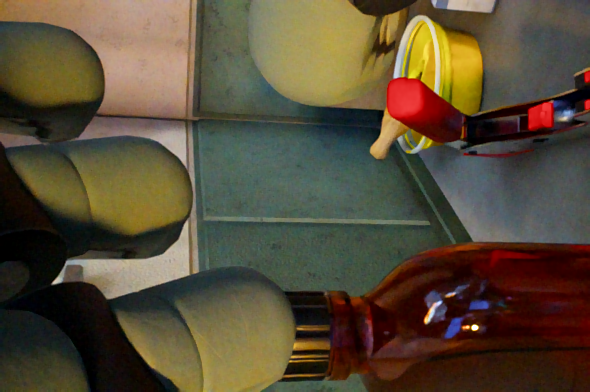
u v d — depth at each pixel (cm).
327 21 7.1
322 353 25.2
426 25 63.8
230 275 7.2
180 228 8.1
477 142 53.8
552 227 49.7
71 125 8.7
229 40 80.6
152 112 83.0
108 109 81.9
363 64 7.7
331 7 7.0
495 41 59.1
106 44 78.4
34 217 6.4
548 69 50.7
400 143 86.3
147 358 6.0
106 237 7.3
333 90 7.9
